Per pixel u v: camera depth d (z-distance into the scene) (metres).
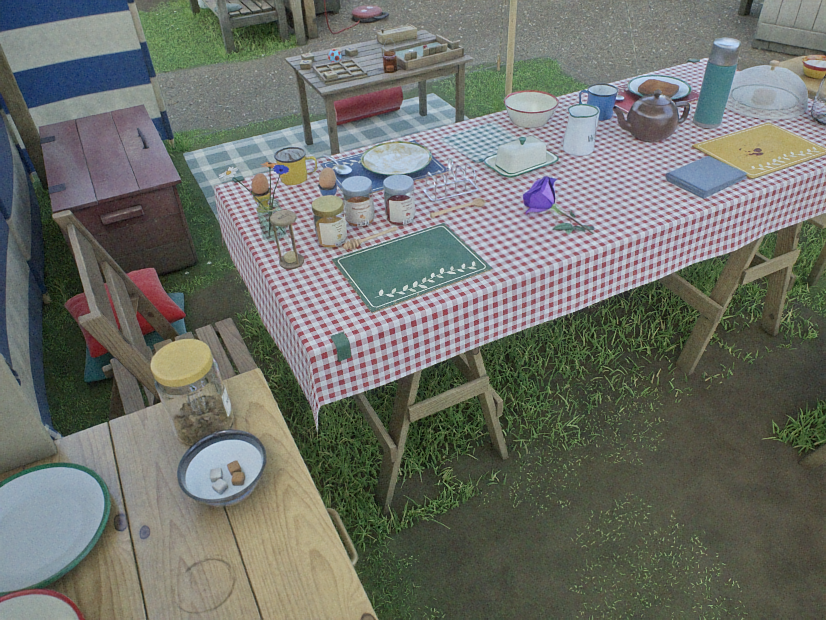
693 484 1.911
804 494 1.872
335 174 1.850
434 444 2.033
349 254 1.554
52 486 0.939
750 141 1.901
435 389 2.191
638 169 1.814
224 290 2.691
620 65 4.357
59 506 0.919
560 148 1.925
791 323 2.410
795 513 1.828
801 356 2.282
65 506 0.918
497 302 1.477
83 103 3.398
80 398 2.265
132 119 2.986
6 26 3.049
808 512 1.829
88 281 1.365
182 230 2.683
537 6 5.390
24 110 3.114
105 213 2.501
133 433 1.019
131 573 0.844
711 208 1.654
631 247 1.587
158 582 0.833
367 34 5.029
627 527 1.816
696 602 1.652
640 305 2.519
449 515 1.866
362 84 3.089
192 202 3.233
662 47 4.576
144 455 0.986
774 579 1.689
